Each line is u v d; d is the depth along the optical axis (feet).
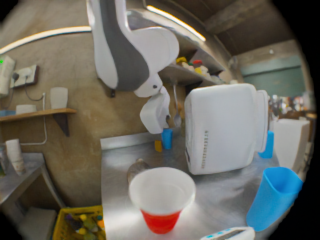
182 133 2.125
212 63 2.471
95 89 1.577
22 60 0.651
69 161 1.328
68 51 1.241
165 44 0.393
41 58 0.944
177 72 1.631
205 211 0.308
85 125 1.508
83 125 1.491
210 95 0.565
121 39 0.251
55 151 1.205
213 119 0.562
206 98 0.576
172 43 0.427
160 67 0.478
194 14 3.644
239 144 0.481
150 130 0.836
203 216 0.278
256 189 0.232
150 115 0.752
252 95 0.422
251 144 0.433
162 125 0.849
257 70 4.853
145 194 0.368
